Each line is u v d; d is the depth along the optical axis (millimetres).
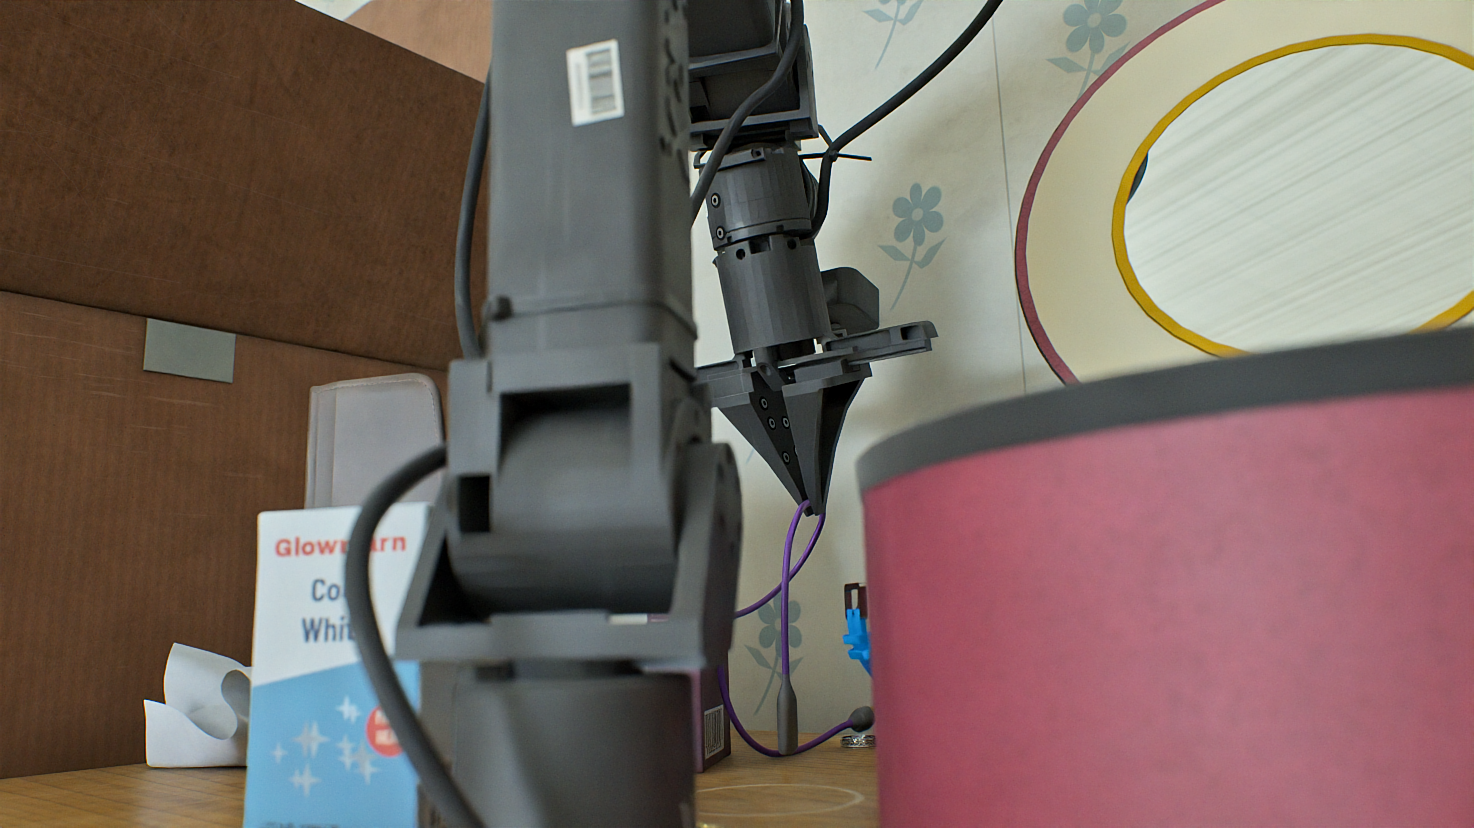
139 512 705
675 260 312
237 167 739
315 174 778
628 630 258
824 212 611
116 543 692
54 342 682
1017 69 694
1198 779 183
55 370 680
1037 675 208
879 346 574
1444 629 167
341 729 335
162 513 716
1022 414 215
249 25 713
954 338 698
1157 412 195
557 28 311
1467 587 167
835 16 799
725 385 603
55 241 677
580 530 276
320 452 513
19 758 634
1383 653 170
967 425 228
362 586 240
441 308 886
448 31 1068
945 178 718
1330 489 178
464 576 286
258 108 735
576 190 300
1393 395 176
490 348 298
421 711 332
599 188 298
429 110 822
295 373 804
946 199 716
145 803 485
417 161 829
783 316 580
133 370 716
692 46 554
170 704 632
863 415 736
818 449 608
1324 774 172
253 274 771
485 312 297
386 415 507
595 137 302
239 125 730
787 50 547
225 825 420
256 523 764
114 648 682
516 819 244
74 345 691
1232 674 182
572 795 244
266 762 339
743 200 579
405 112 809
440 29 1079
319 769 335
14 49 629
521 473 282
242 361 774
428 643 268
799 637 746
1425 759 166
